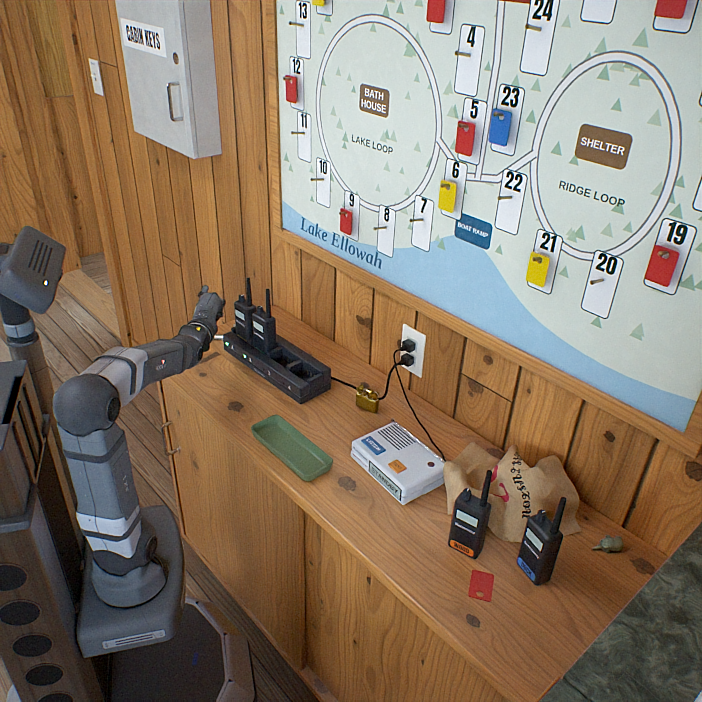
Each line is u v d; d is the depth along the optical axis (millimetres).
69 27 2273
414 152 1263
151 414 2640
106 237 2721
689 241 927
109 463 1055
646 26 872
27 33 3054
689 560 947
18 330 1107
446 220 1262
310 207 1580
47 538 1082
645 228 969
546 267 1103
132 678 1452
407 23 1169
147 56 1774
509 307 1218
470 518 1087
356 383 1567
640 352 1045
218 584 1967
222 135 1795
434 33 1133
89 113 2435
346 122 1380
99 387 1011
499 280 1214
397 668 1285
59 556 1142
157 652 1506
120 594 1205
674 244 944
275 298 1882
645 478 1137
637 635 842
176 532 1393
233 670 1481
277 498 1387
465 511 1088
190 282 2287
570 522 1199
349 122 1373
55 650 1147
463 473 1227
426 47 1156
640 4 868
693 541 977
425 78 1181
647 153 929
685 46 845
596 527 1205
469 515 1086
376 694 1403
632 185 961
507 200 1138
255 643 1808
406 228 1353
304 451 1352
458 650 1007
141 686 1437
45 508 1090
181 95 1709
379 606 1252
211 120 1763
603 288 1056
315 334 1751
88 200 3741
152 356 1169
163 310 2570
